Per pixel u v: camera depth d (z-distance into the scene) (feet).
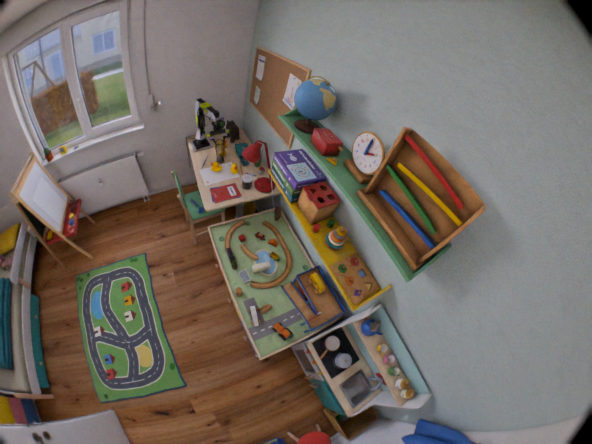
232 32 3.972
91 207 5.488
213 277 5.943
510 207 1.143
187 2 2.682
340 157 2.765
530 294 0.952
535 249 0.919
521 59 0.502
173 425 3.102
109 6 1.671
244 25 3.912
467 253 1.678
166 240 6.268
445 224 1.638
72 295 4.147
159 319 4.784
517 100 0.754
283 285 4.495
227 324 5.224
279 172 3.819
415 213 1.944
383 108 2.170
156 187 7.101
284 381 4.558
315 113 2.618
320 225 3.592
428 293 2.251
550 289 0.725
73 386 2.503
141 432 2.619
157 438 2.677
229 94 5.659
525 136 0.818
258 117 5.547
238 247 4.839
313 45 2.720
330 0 1.927
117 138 4.732
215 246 4.678
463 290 1.759
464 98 1.243
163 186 7.256
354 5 1.688
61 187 4.112
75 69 2.408
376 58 1.914
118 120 4.481
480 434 0.975
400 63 1.680
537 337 0.768
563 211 0.595
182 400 3.642
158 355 4.186
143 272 5.430
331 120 3.083
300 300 4.155
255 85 5.043
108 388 3.049
